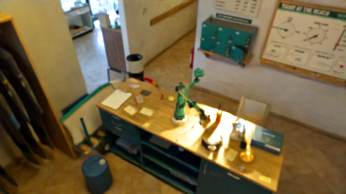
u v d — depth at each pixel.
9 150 2.712
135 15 3.908
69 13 5.287
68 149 2.800
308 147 3.129
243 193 1.907
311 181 2.722
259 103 2.582
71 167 2.817
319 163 2.926
